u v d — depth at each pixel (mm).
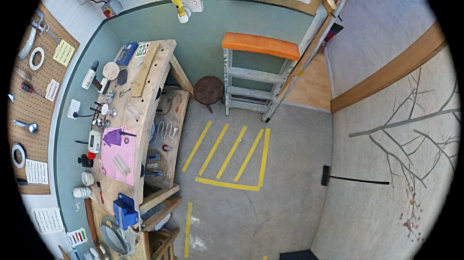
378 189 630
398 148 528
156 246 970
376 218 507
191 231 1262
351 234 687
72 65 391
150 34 749
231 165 1464
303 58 800
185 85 1274
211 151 1497
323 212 1291
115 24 584
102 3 366
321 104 1634
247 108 1338
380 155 722
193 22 663
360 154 993
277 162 1471
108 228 493
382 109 763
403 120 506
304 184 1404
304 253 1081
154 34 753
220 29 711
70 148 443
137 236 509
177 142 1314
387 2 357
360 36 965
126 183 570
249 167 1459
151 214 952
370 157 844
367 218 608
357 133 1094
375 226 469
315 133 1545
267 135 1540
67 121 422
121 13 506
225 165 1463
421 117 309
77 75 455
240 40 684
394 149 571
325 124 1572
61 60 282
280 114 1597
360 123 1066
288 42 704
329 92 1679
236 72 917
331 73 1669
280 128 1559
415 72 333
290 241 1218
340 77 1467
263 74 926
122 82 681
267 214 1327
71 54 346
